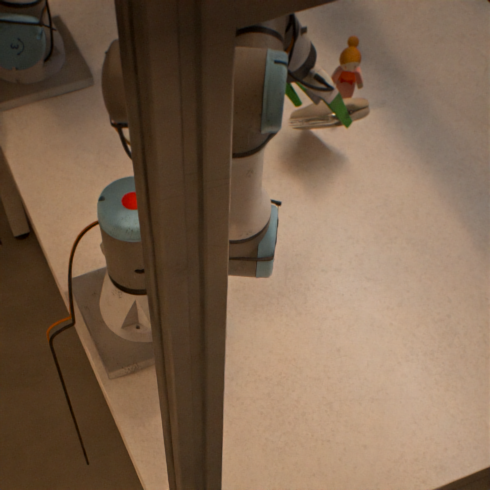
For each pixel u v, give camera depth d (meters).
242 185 0.878
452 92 1.382
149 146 0.379
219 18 0.328
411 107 1.366
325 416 1.099
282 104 0.765
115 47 0.765
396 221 1.253
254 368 1.133
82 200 1.273
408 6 1.483
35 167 1.304
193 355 0.555
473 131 1.340
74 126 1.346
